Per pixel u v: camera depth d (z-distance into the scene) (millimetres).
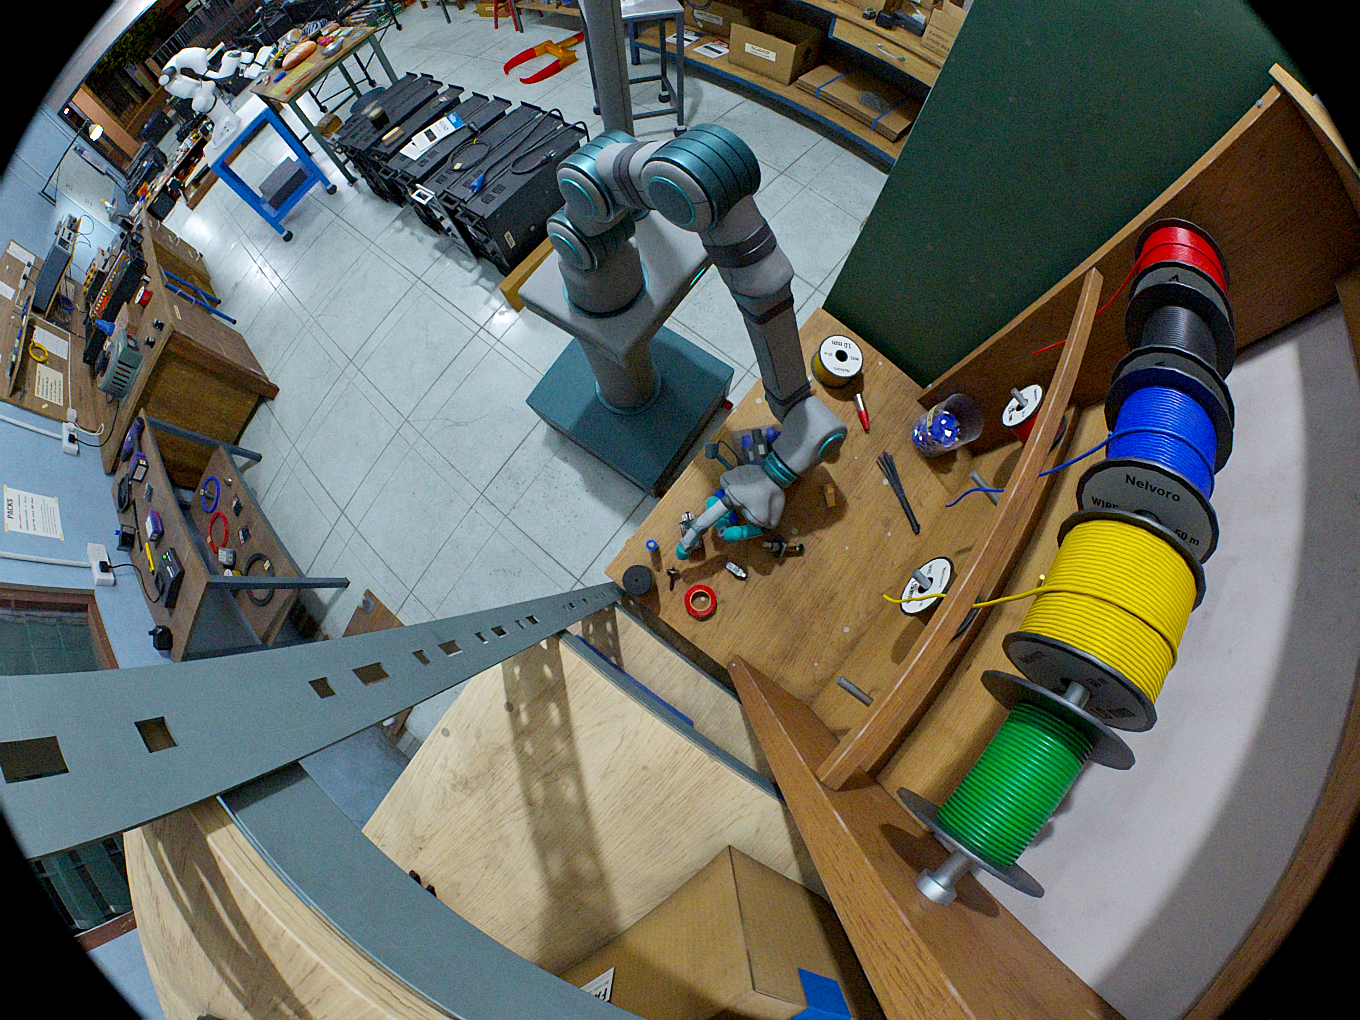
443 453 1779
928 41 1094
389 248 1933
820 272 1887
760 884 340
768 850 391
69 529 619
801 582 884
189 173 2105
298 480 1768
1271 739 91
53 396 655
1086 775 253
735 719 769
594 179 498
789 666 862
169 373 1155
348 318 1879
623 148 473
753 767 755
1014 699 227
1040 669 231
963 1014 70
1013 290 579
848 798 315
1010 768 187
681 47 1425
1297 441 150
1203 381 187
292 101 1249
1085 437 529
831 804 271
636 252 811
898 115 1735
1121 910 124
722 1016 182
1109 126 250
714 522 772
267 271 1952
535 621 426
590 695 416
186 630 872
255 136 2228
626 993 260
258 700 99
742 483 766
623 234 711
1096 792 230
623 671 773
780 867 387
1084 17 158
